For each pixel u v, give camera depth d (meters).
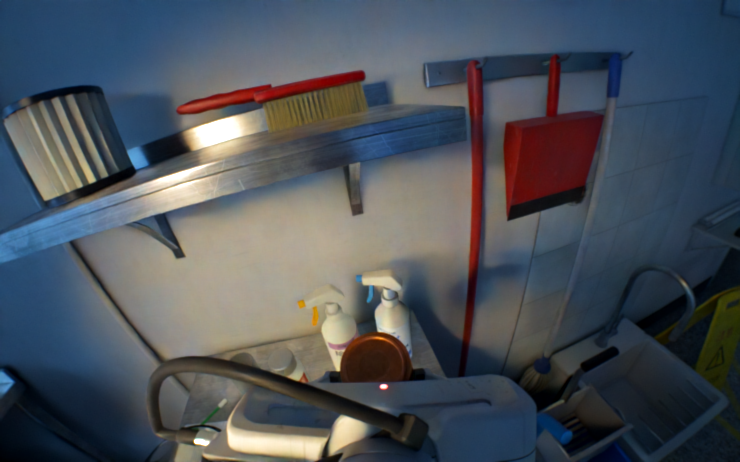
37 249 0.224
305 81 0.339
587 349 0.922
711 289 1.171
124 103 0.391
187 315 0.605
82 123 0.256
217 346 0.663
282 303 0.627
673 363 0.742
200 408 0.506
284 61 0.411
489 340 0.841
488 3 0.405
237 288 0.590
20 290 0.502
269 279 0.592
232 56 0.394
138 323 0.596
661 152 0.612
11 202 0.414
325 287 0.452
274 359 0.484
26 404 0.613
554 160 0.488
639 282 0.900
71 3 0.304
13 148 0.362
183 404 0.768
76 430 0.798
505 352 0.901
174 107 0.412
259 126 0.447
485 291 0.723
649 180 0.651
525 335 0.866
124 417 0.777
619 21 0.437
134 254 0.515
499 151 0.539
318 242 0.569
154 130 0.421
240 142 0.341
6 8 0.278
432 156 0.523
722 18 0.448
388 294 0.465
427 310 0.715
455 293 0.704
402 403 0.152
